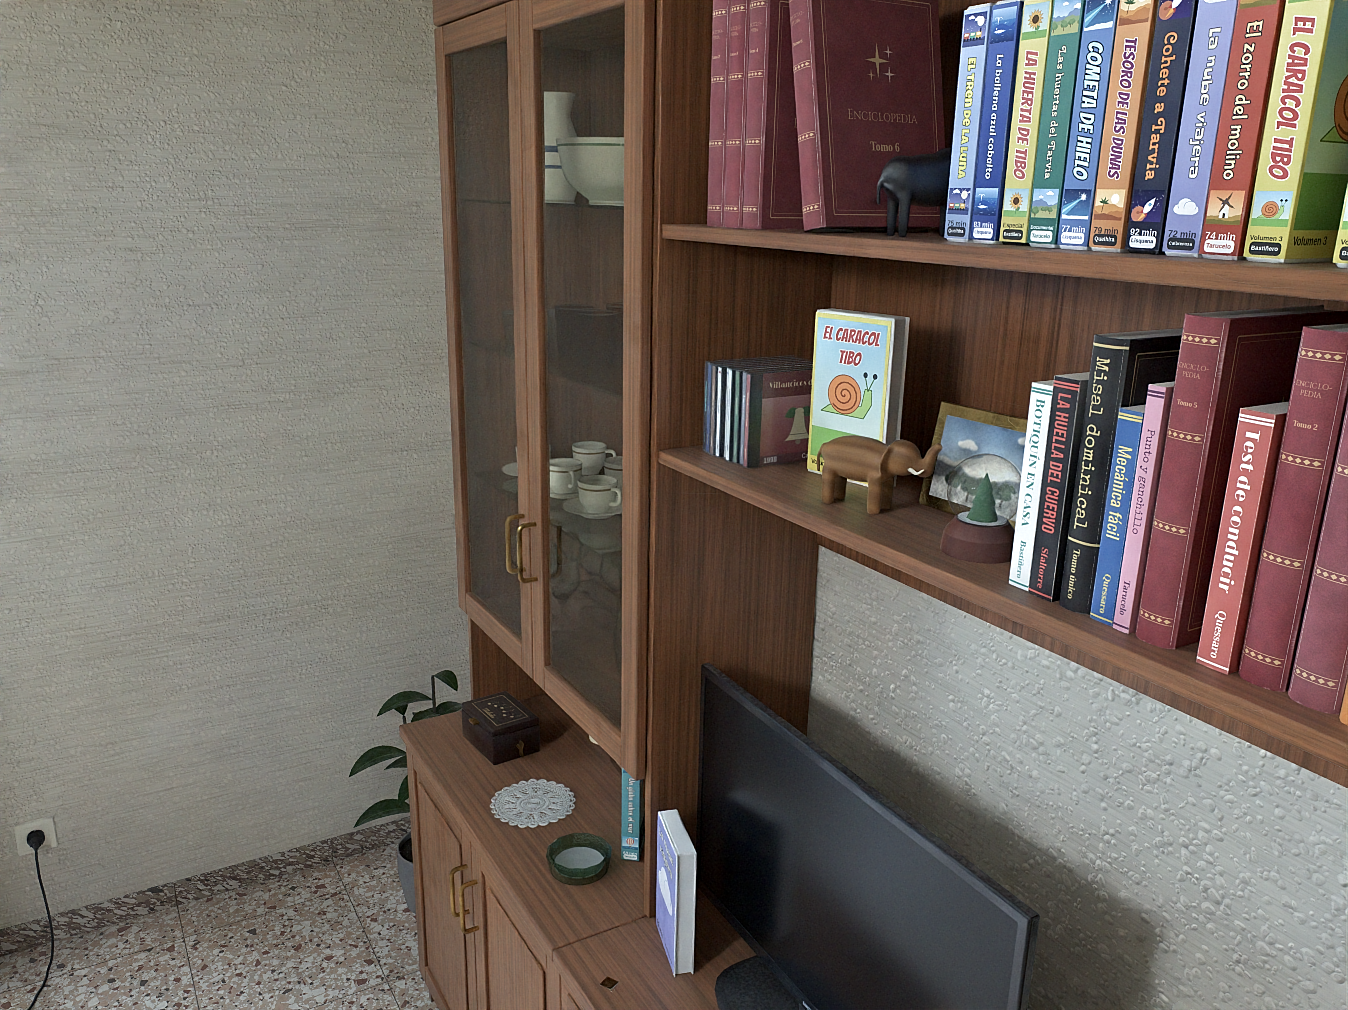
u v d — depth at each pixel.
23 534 2.378
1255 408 0.759
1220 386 0.779
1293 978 1.066
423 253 2.671
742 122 1.241
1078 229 0.881
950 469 1.180
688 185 1.372
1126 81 0.825
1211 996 1.150
